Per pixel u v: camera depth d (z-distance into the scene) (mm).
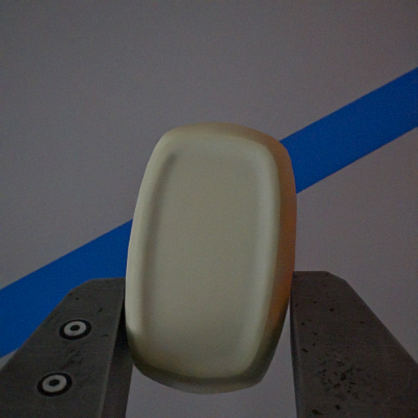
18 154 485
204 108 502
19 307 443
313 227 468
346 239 465
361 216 472
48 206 470
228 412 421
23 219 466
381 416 194
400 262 460
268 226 226
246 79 512
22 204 471
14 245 459
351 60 520
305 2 540
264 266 225
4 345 434
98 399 204
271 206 226
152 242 229
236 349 224
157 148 232
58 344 223
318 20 533
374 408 197
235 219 227
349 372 207
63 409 202
